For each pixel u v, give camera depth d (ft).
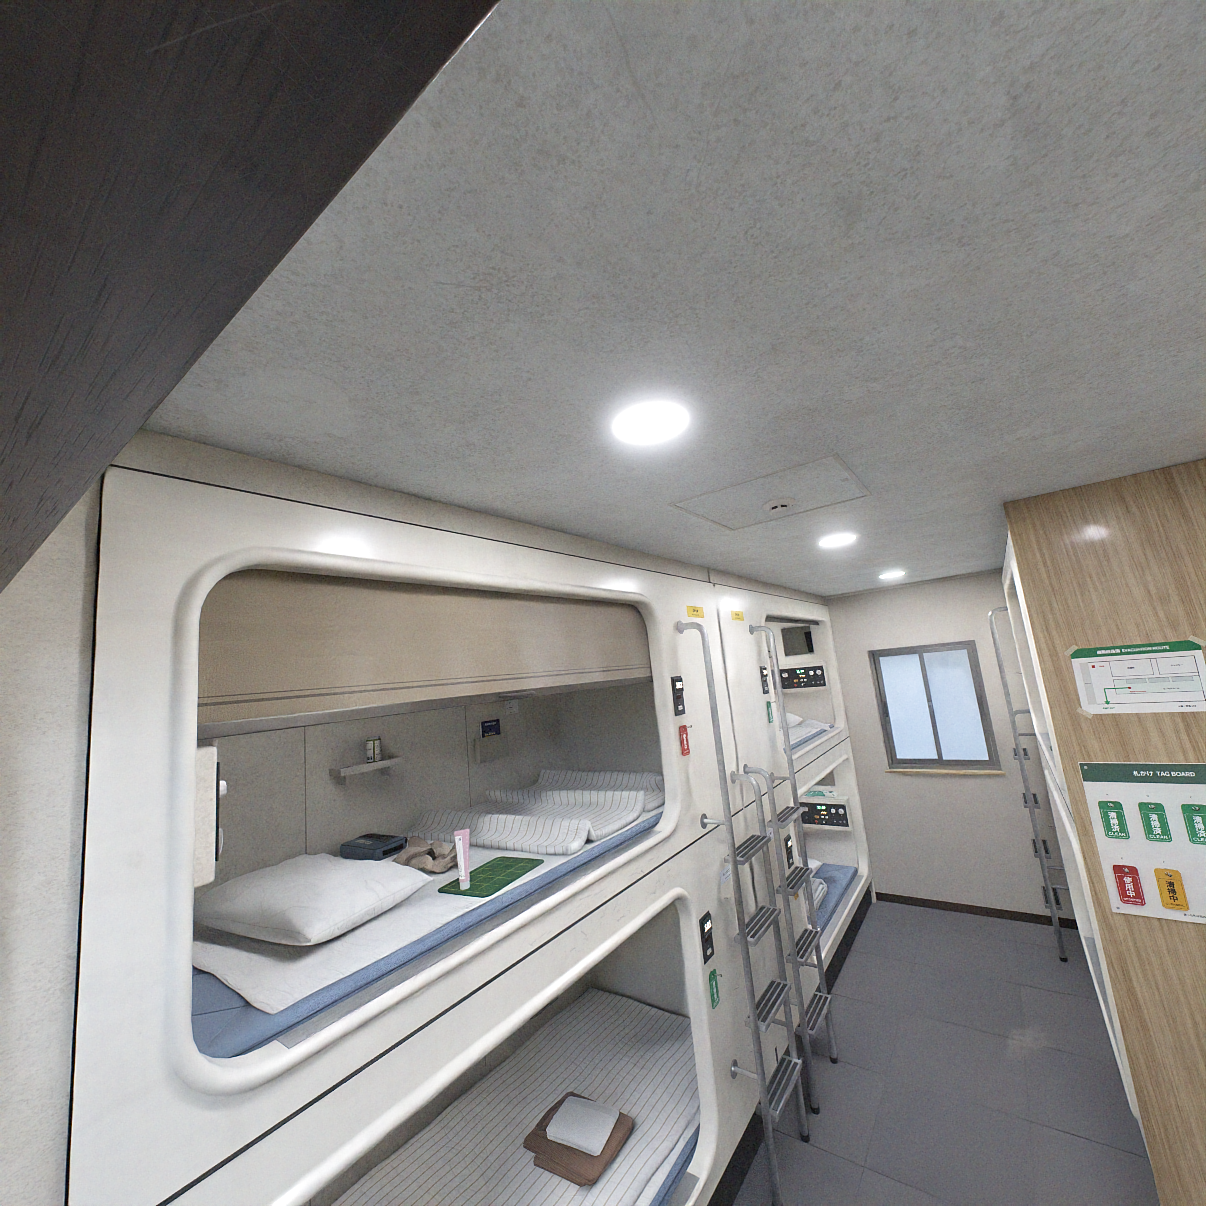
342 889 3.968
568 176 1.650
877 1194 5.983
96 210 0.463
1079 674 5.668
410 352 2.416
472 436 3.274
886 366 2.947
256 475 3.221
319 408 2.796
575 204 1.749
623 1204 5.066
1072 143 1.711
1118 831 5.370
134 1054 2.342
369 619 3.763
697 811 6.669
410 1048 3.311
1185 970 5.088
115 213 0.467
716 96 1.461
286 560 3.175
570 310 2.248
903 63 1.426
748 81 1.432
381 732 6.830
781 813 8.202
